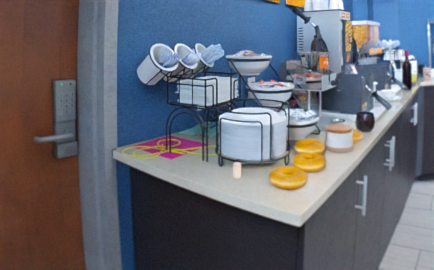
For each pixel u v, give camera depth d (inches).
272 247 30.44
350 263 40.50
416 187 99.77
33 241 37.58
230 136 37.94
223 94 44.99
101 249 40.98
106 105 42.99
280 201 28.74
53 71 43.80
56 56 44.39
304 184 32.37
